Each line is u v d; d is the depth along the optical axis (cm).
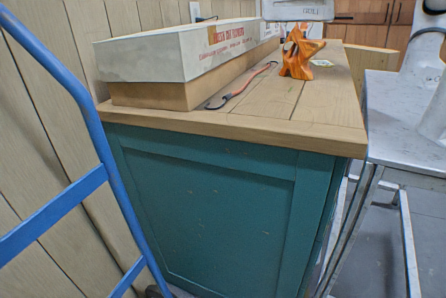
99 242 71.1
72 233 61.4
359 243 112.7
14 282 47.2
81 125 59.7
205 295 94.6
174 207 68.0
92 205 66.9
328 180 40.7
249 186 50.5
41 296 53.6
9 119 43.1
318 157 39.3
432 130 47.7
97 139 37.4
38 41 29.8
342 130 37.5
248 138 43.1
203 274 84.3
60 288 58.7
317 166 40.3
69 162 58.0
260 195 50.5
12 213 45.8
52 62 30.8
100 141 37.8
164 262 94.3
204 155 51.1
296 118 43.1
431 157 42.7
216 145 48.1
